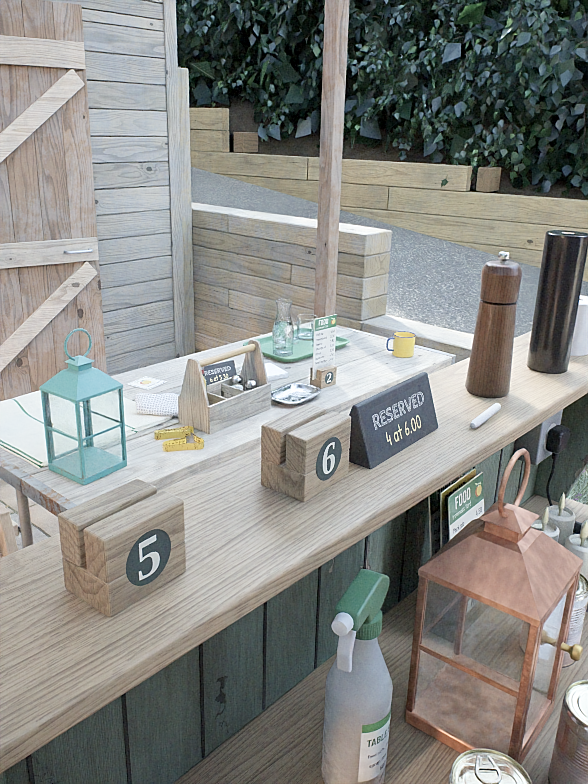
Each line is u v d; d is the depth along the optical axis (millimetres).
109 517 491
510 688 740
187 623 483
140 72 3417
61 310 3214
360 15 5269
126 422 1975
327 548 581
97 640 465
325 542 582
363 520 617
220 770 773
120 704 670
